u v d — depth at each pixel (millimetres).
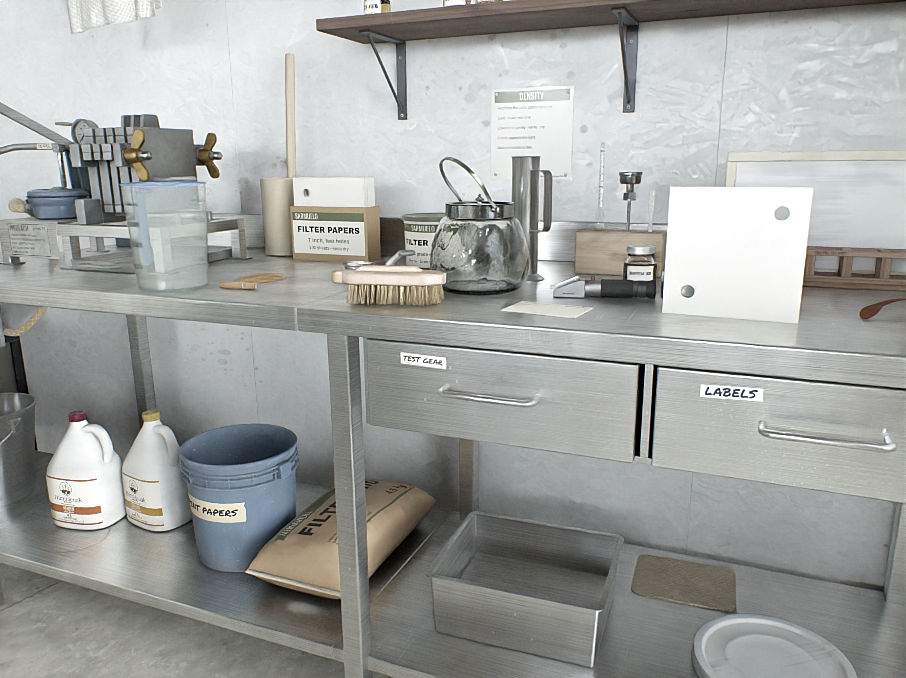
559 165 1626
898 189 1281
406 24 1489
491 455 1865
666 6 1337
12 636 1751
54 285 1386
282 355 2052
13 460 1968
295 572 1484
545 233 1637
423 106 1719
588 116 1579
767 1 1303
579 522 1812
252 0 1830
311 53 1801
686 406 958
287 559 1495
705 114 1488
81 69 2095
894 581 1470
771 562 1649
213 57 1913
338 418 1212
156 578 1594
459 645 1364
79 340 2357
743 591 1525
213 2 1875
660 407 972
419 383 1108
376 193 1820
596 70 1551
